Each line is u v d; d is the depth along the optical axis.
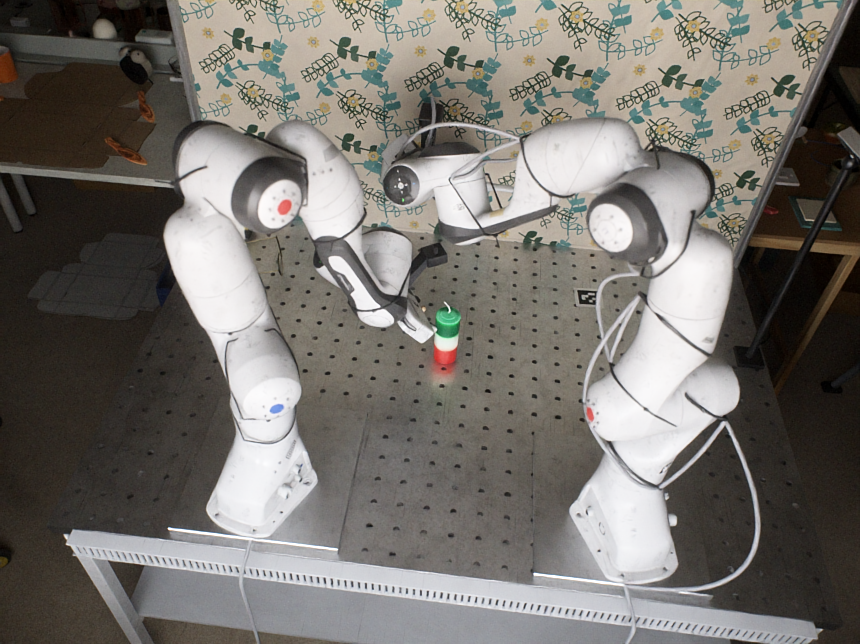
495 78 1.682
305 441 1.489
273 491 1.329
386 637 1.702
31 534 2.097
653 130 1.729
